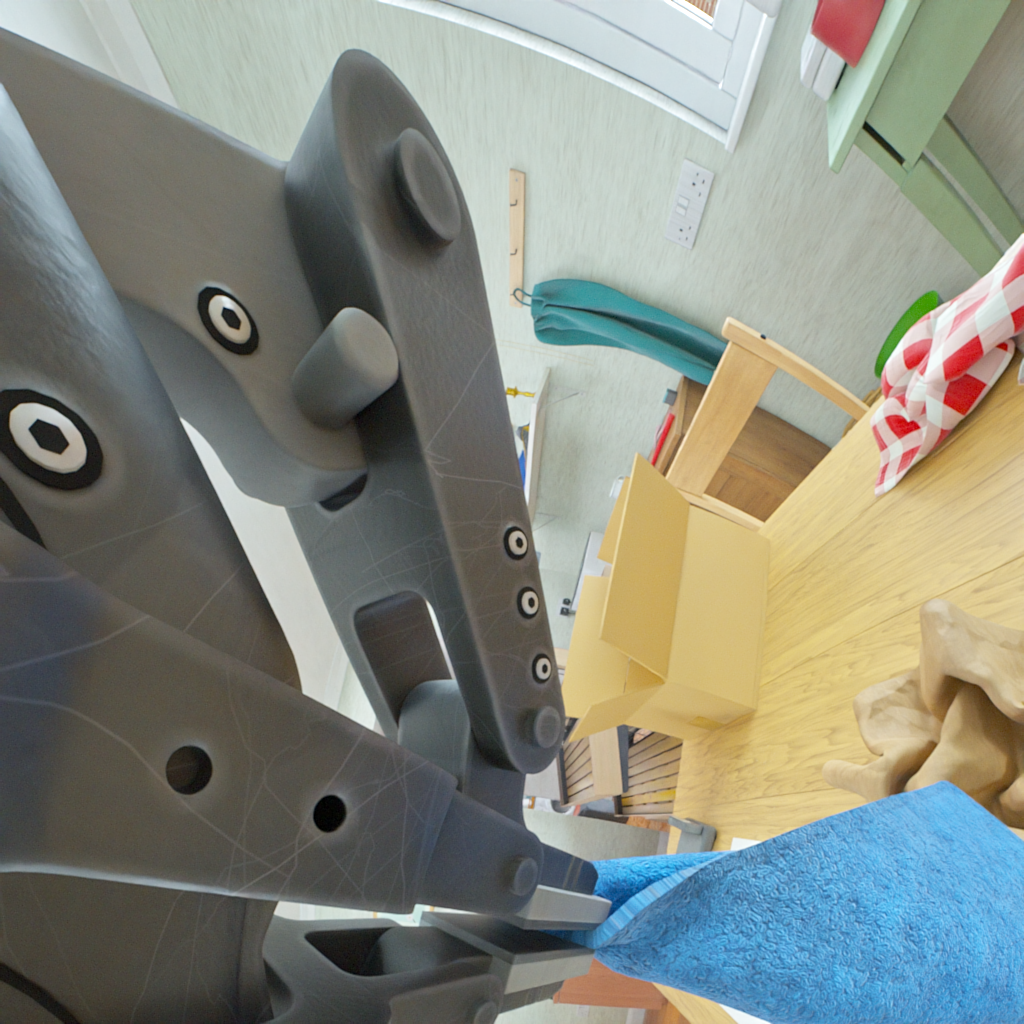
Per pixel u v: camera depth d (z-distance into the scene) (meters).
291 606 1.240
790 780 0.379
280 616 1.197
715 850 0.536
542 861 0.055
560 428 0.911
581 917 0.076
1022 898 0.085
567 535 1.645
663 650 0.397
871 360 0.416
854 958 0.086
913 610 0.201
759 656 0.426
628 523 0.308
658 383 0.671
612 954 0.095
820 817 0.333
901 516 0.184
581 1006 2.649
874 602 0.239
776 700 0.402
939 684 0.152
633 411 0.805
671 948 0.092
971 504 0.125
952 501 0.137
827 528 0.274
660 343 0.502
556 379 0.683
